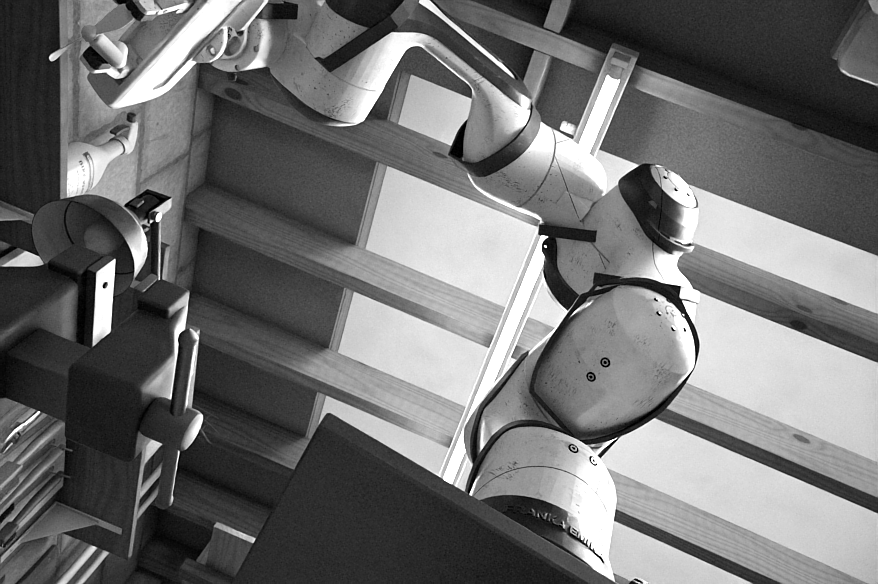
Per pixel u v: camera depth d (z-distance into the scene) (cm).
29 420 183.0
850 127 184.0
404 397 253.3
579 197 102.8
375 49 86.6
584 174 102.6
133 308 67.0
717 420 222.1
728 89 182.6
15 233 156.9
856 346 197.1
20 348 61.6
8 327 60.5
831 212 198.1
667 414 220.8
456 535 39.8
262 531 43.6
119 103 81.6
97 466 216.8
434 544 40.5
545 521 56.2
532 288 207.6
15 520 195.9
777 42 183.3
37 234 122.5
